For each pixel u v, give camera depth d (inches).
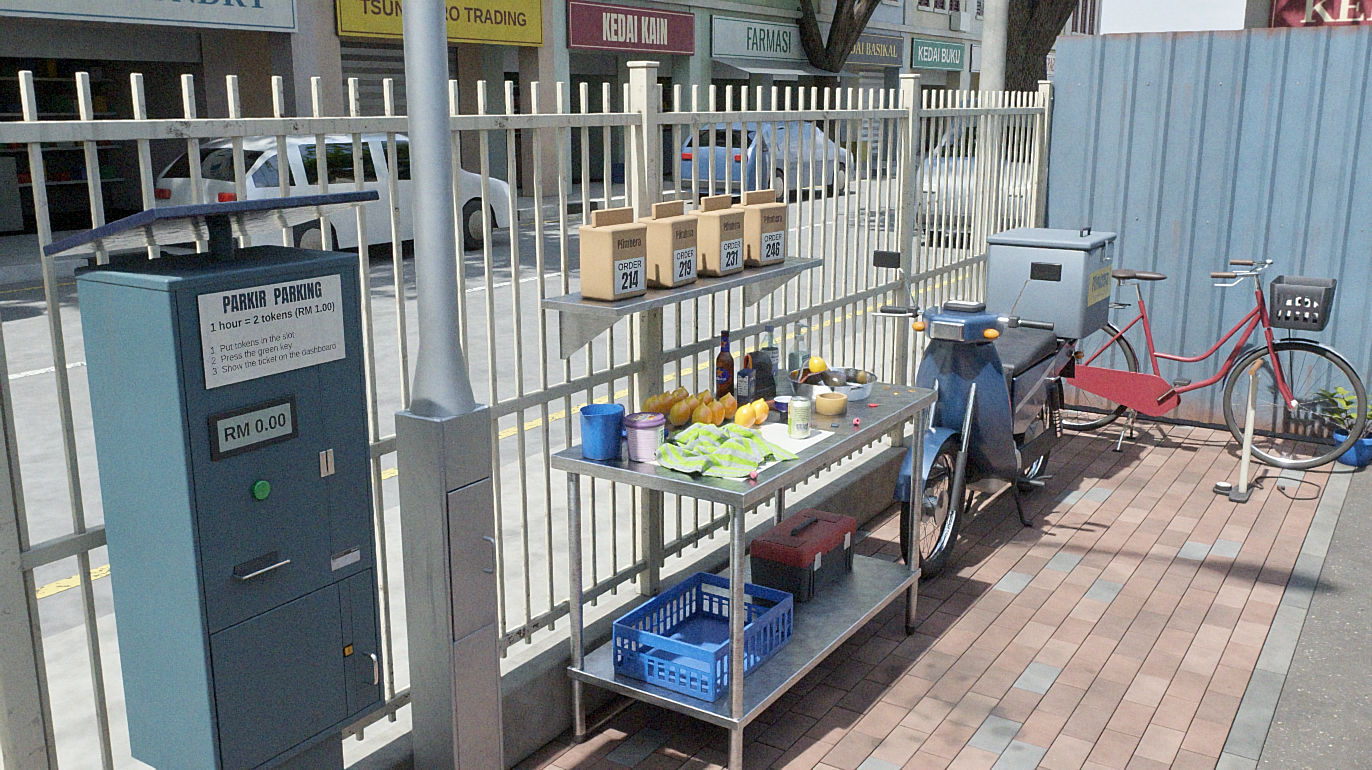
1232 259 248.29
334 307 86.67
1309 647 161.51
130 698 87.16
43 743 87.01
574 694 135.61
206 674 81.36
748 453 123.78
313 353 85.56
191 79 91.54
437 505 104.51
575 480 129.90
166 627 82.77
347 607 91.46
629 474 123.91
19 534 84.63
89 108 85.08
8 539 83.03
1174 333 269.80
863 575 161.47
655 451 126.13
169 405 77.61
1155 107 263.59
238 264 82.07
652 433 125.94
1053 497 222.52
